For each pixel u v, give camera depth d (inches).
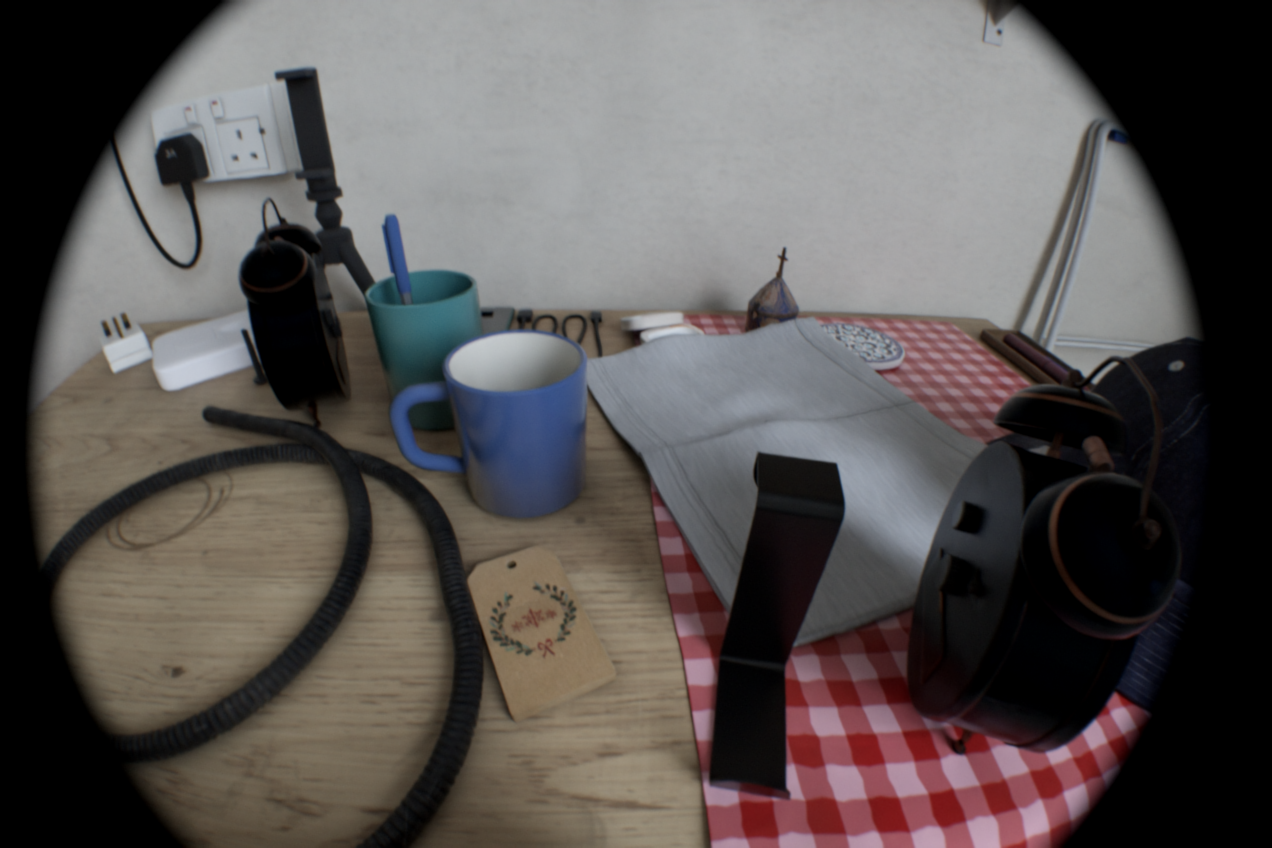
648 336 20.44
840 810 7.32
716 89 19.32
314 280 13.15
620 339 21.16
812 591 8.10
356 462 13.51
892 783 7.61
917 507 12.80
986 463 8.13
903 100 19.54
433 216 21.73
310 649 9.02
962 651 6.77
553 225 22.22
